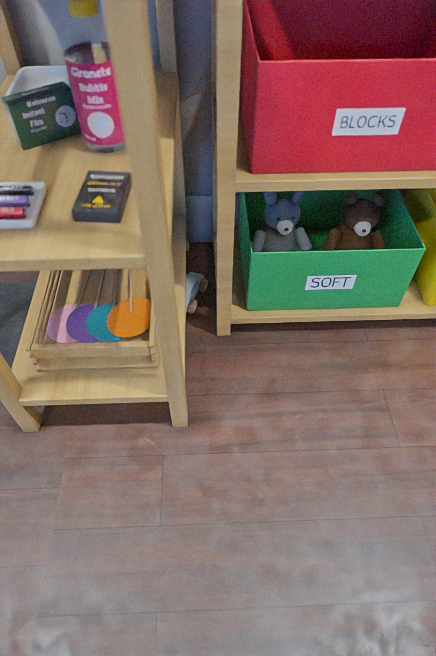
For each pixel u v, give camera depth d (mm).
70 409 927
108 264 559
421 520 793
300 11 800
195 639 686
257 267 908
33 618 703
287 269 915
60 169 666
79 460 860
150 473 844
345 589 727
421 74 632
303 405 933
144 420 911
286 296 977
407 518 795
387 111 671
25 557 756
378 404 934
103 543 770
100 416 917
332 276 934
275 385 962
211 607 712
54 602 716
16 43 837
